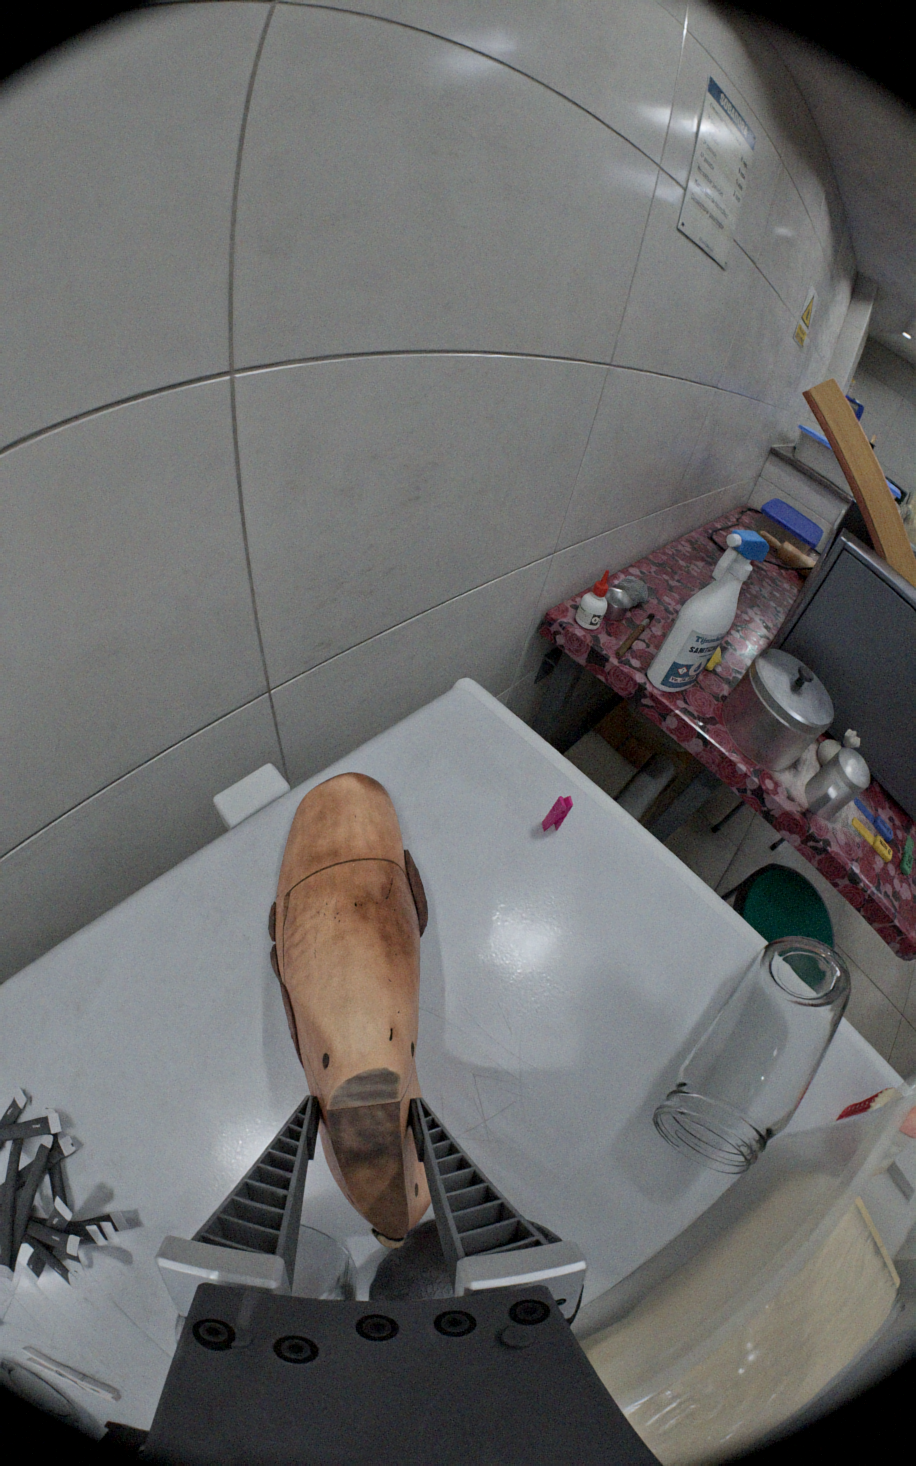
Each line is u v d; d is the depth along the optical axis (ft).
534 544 2.003
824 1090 0.683
